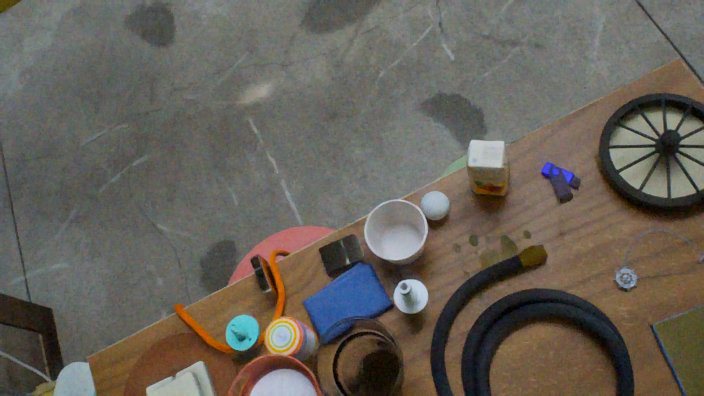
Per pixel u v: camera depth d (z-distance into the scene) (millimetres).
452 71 1535
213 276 1506
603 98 828
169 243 1568
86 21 1915
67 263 1625
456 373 754
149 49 1809
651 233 754
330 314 807
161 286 1532
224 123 1653
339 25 1669
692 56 1395
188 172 1628
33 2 2011
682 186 757
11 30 1992
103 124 1755
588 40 1472
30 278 1638
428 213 802
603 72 1435
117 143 1720
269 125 1616
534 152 826
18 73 1914
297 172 1547
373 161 1504
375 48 1615
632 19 1463
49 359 1478
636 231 759
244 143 1616
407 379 766
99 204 1664
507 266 763
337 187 1505
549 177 805
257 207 1541
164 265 1550
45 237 1671
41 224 1690
